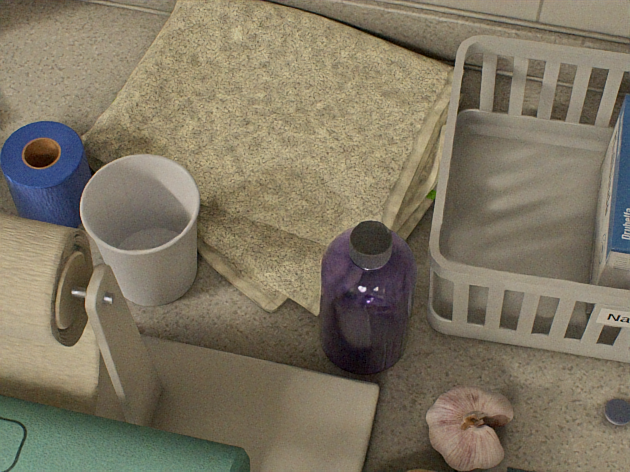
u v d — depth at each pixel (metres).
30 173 0.842
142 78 0.913
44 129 0.862
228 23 0.931
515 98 0.899
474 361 0.832
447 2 0.929
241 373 0.802
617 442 0.800
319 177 0.877
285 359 0.832
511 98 0.900
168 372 0.803
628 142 0.817
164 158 0.815
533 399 0.816
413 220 0.881
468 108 0.919
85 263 0.637
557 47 0.851
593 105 0.950
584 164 0.916
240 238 0.868
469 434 0.764
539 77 0.961
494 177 0.910
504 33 0.929
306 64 0.929
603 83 0.951
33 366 0.716
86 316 0.667
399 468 0.790
